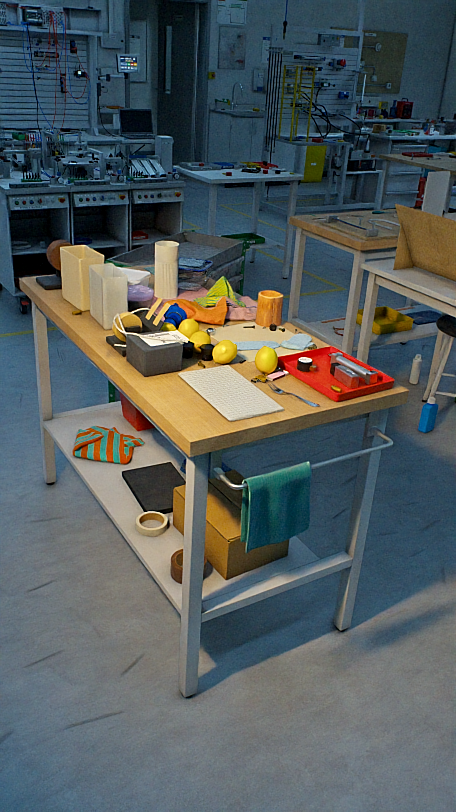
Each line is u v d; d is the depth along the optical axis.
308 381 1.849
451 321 3.462
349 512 2.839
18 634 2.161
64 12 6.260
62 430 2.688
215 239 3.569
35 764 1.779
